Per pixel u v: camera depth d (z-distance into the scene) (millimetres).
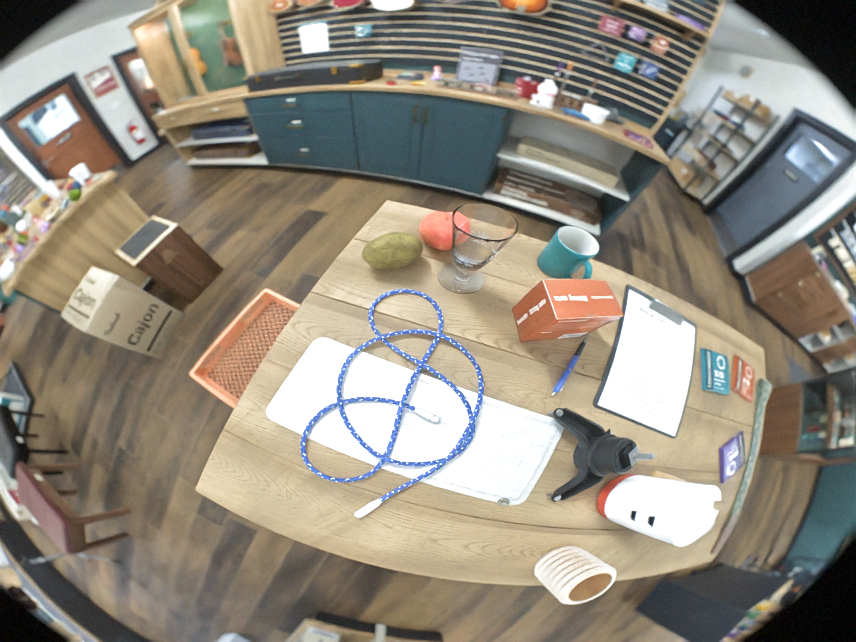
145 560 595
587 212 1409
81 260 795
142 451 942
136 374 1122
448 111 1007
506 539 282
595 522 283
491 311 441
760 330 1326
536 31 538
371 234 506
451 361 404
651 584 536
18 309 1270
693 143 1940
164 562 626
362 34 756
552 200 1438
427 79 1041
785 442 587
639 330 427
